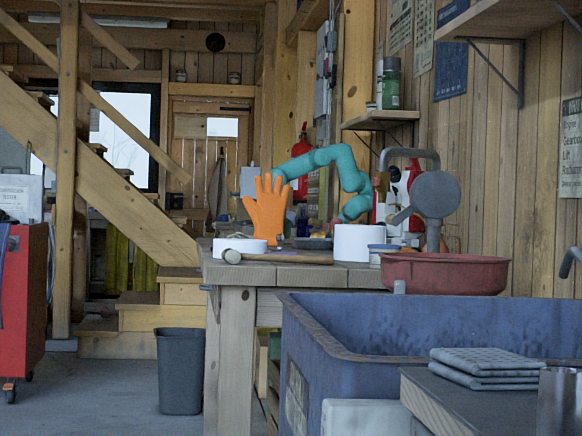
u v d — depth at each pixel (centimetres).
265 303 291.3
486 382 91.3
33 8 996.7
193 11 1010.2
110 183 772.4
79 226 859.9
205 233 1099.0
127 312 680.4
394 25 429.9
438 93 351.5
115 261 841.5
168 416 508.5
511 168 270.9
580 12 224.7
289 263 299.0
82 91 769.1
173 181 1094.8
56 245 757.3
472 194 307.3
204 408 452.0
